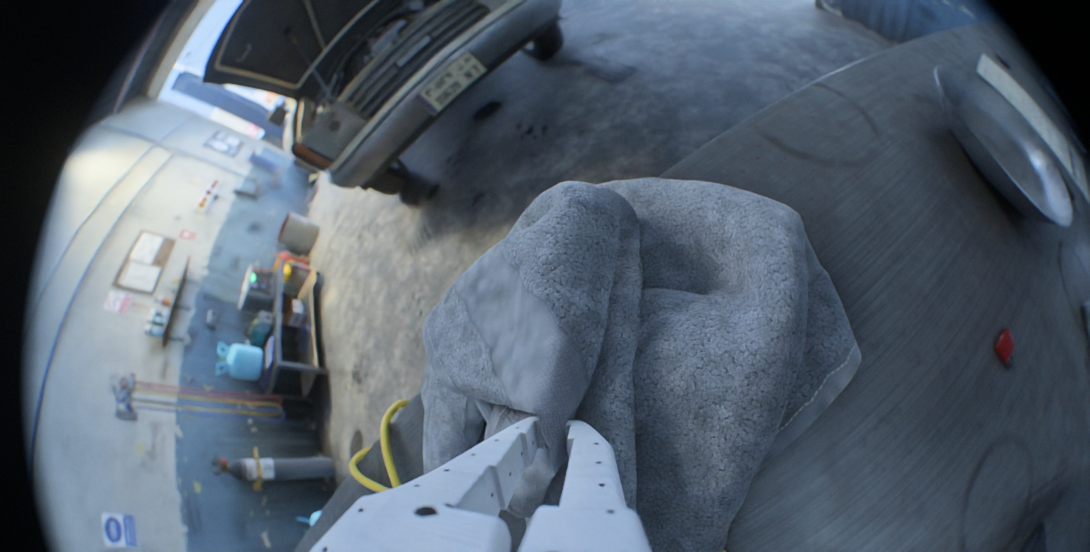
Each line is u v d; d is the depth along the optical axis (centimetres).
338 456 185.4
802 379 10.8
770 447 11.7
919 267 9.8
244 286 169.4
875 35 55.3
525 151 143.0
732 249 11.9
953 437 8.4
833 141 11.9
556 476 13.4
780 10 84.7
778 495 12.4
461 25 77.4
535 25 89.0
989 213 6.4
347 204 241.7
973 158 5.6
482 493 7.8
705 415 10.7
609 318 12.5
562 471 13.0
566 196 11.9
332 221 254.0
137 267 67.9
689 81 109.1
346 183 118.7
